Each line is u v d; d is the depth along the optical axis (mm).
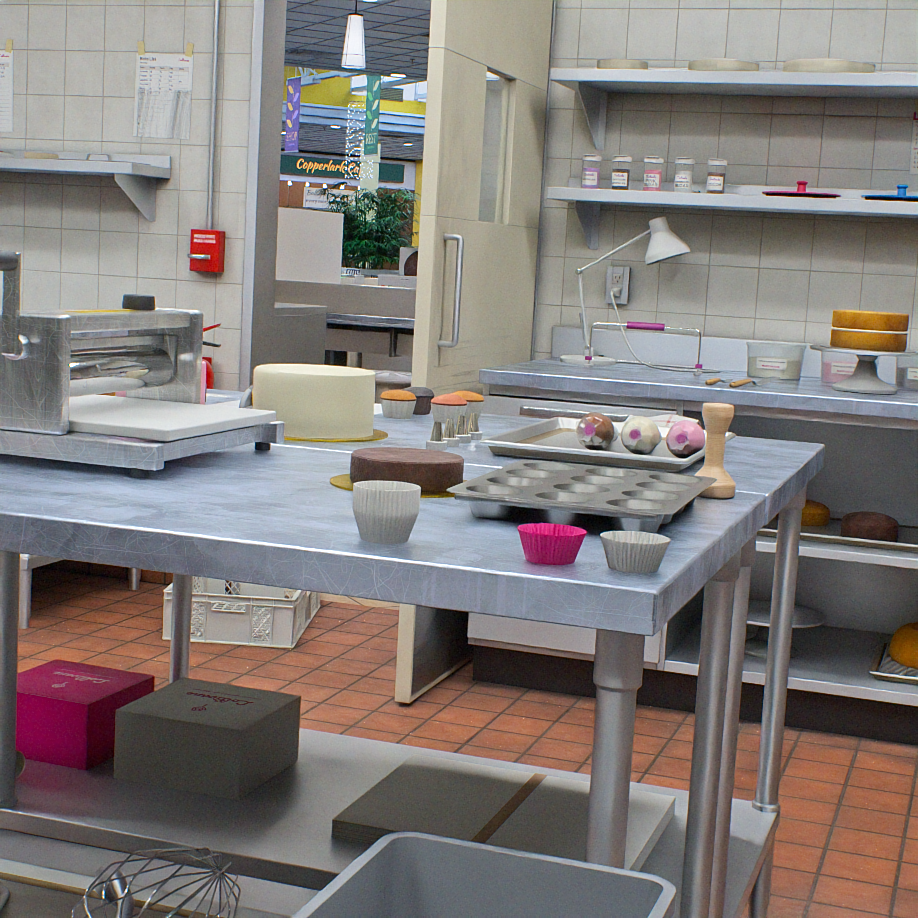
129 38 5386
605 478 2043
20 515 1724
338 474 2154
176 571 1668
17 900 2345
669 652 4344
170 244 5417
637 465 2376
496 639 4411
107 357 2215
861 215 4655
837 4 4633
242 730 2813
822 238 4715
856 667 4326
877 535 4205
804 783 3788
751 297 4801
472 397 2966
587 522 1874
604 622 1522
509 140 4627
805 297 4749
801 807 3616
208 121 5323
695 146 4808
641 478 2048
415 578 1581
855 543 4183
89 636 4785
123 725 2886
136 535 1679
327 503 1905
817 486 4782
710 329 4851
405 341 7419
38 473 2011
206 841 2622
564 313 4994
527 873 1541
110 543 1690
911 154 4609
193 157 5355
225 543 1646
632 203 4714
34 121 5539
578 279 4802
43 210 5564
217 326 5277
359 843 2651
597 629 1574
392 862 1569
